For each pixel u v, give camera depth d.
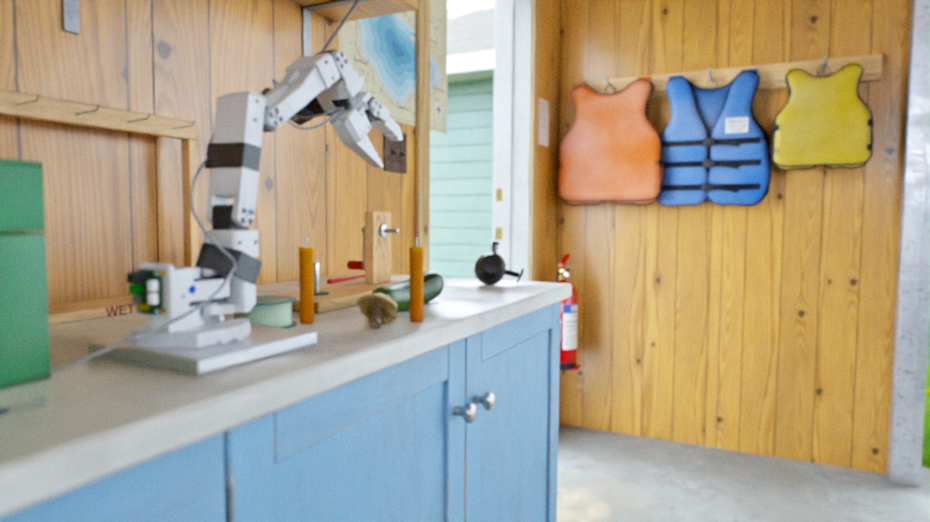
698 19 2.749
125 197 1.023
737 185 2.652
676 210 2.833
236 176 0.660
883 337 2.513
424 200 1.873
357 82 0.802
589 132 2.860
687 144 2.722
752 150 2.615
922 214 2.365
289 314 0.803
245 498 0.544
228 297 0.677
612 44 2.917
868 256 2.520
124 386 0.518
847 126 2.420
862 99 2.500
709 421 2.821
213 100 1.177
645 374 2.934
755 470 2.563
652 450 2.778
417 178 1.845
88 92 0.962
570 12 2.995
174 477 0.477
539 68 2.782
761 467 2.594
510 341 1.094
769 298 2.686
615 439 2.913
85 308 0.856
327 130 1.480
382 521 0.755
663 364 2.895
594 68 2.960
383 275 1.168
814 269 2.606
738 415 2.766
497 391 1.066
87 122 0.906
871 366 2.536
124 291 1.027
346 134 0.822
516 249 2.756
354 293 1.007
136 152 1.038
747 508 2.226
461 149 5.828
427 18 1.852
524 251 2.740
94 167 0.974
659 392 2.910
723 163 2.665
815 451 2.641
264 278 1.311
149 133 0.998
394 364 0.721
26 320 0.521
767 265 2.682
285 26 1.342
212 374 0.559
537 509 1.277
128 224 1.029
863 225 2.522
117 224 1.012
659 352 2.900
